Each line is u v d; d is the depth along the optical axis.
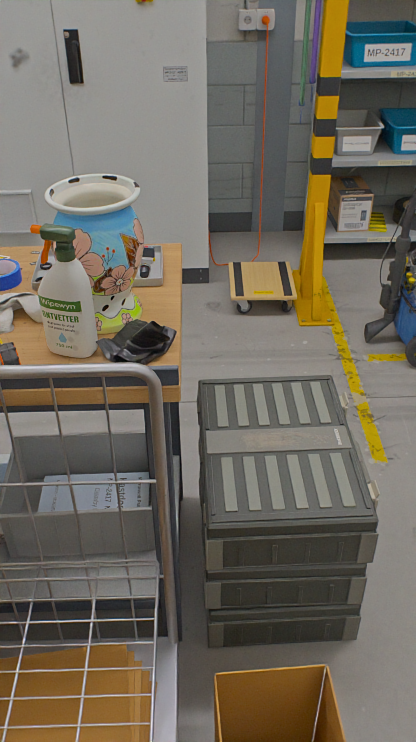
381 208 3.728
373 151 3.300
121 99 2.811
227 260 3.575
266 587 1.647
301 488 1.583
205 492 1.588
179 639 1.786
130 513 1.679
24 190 3.025
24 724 1.435
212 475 1.621
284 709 1.421
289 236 3.799
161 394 1.173
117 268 1.297
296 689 1.375
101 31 2.656
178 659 1.623
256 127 3.502
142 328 1.300
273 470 1.632
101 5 2.602
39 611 1.714
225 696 1.370
